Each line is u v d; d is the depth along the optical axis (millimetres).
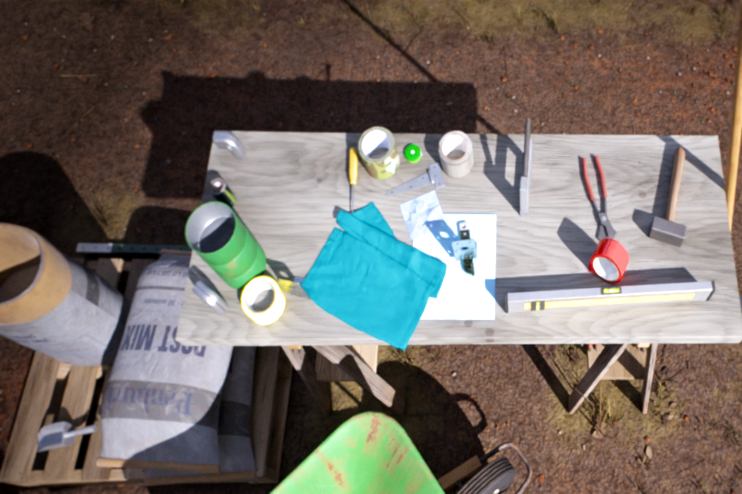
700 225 1396
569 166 1438
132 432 1628
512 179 1421
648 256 1365
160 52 2477
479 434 2010
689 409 2059
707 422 2046
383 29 2560
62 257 1628
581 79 2512
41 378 1900
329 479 1394
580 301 1286
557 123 2428
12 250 1675
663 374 2098
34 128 2339
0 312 1524
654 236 1365
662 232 1343
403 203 1391
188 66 2463
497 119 2426
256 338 1275
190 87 2433
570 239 1373
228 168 1408
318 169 1415
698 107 2475
